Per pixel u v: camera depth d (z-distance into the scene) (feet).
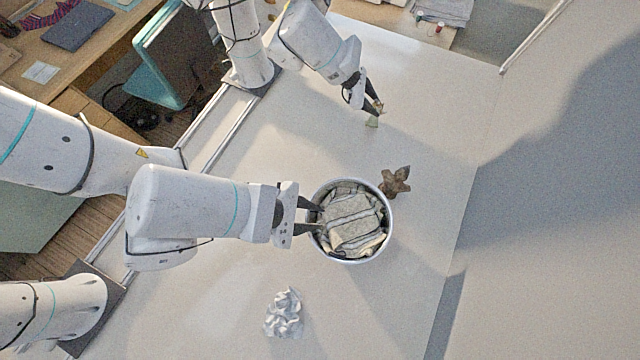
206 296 2.182
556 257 1.263
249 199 1.252
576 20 2.052
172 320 2.116
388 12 4.239
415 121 2.830
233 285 2.213
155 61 3.634
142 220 0.910
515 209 1.730
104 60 5.543
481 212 2.137
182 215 0.998
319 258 2.291
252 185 1.273
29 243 4.812
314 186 2.551
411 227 2.388
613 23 1.621
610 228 1.077
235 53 2.530
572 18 2.125
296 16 1.643
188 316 2.126
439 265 2.259
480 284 1.731
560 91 1.836
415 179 2.570
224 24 2.229
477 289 1.738
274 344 2.045
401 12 4.236
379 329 2.078
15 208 4.361
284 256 2.300
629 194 1.064
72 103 4.046
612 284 0.977
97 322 2.039
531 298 1.296
